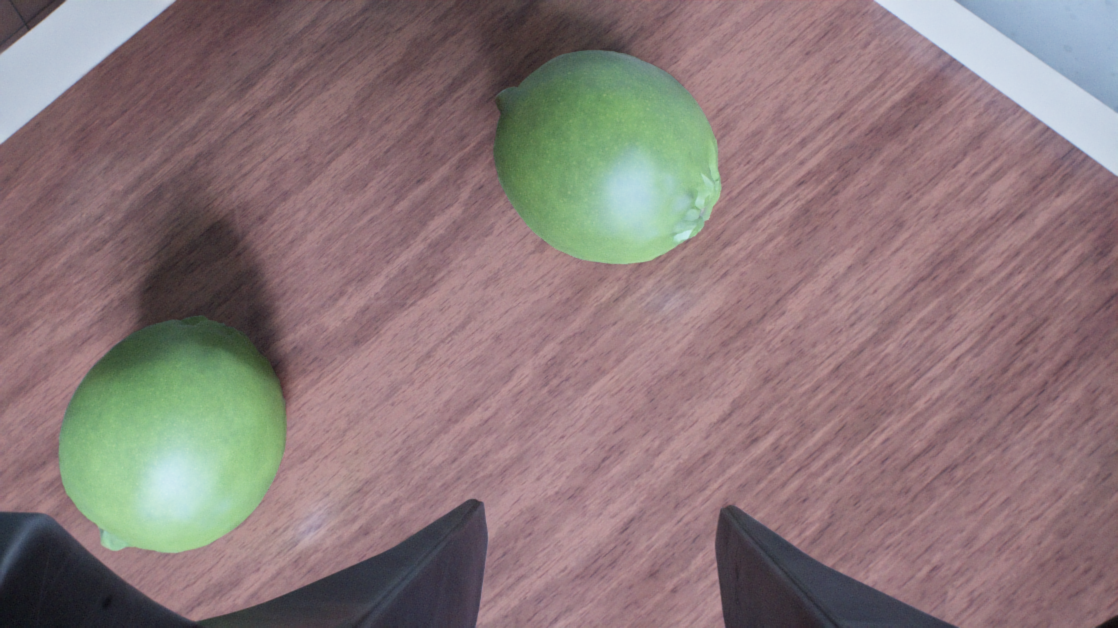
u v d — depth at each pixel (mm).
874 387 236
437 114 302
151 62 344
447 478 256
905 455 228
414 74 310
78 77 353
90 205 326
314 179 305
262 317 291
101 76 348
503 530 247
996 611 211
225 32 340
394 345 275
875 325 241
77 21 365
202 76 335
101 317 307
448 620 116
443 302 276
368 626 80
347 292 286
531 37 303
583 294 265
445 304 276
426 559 104
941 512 221
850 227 252
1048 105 252
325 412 273
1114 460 216
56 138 343
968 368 231
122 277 311
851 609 84
